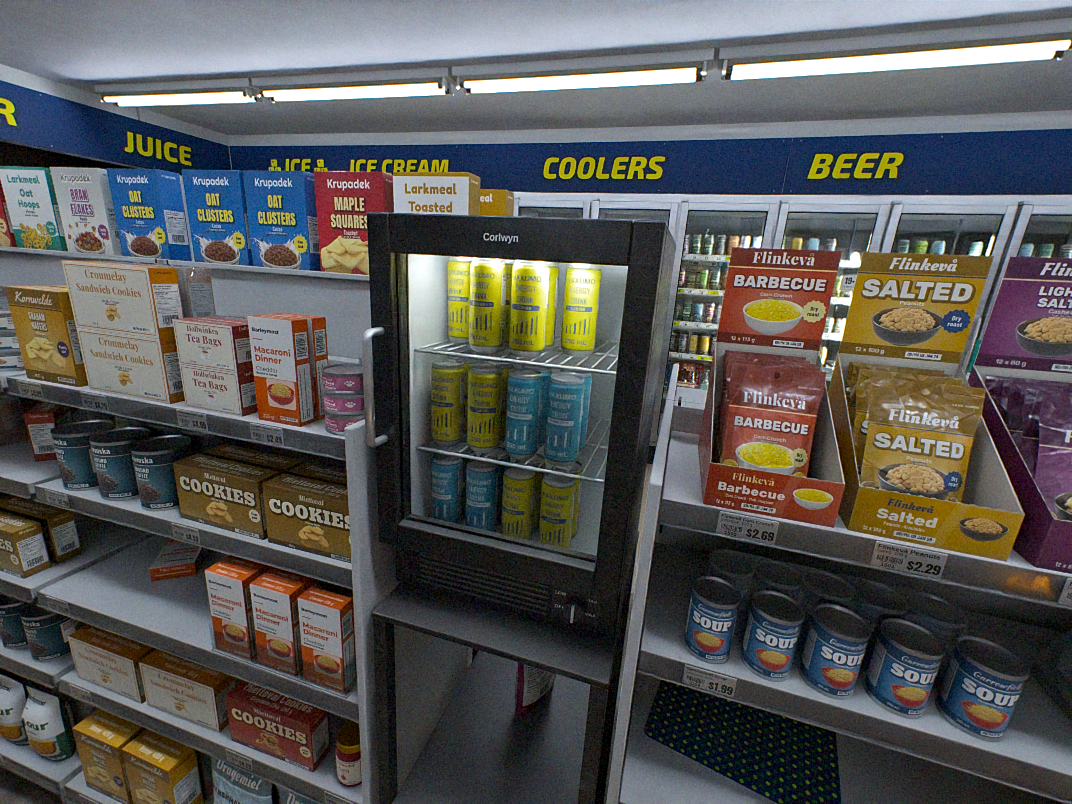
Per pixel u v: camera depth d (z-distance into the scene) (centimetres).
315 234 122.2
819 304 74.5
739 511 63.1
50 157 382.7
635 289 55.2
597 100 285.1
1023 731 63.4
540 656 71.8
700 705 92.5
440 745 100.9
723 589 71.4
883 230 304.5
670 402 95.0
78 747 121.2
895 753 86.2
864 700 66.1
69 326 96.3
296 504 88.5
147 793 116.6
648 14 188.1
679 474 73.5
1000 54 193.0
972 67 220.6
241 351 85.3
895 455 62.5
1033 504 56.0
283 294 122.3
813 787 79.2
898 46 194.5
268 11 205.1
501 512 84.4
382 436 70.7
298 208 118.9
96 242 142.9
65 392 98.0
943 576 56.7
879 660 65.2
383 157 393.1
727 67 213.5
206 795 122.8
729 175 321.7
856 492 58.9
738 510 63.3
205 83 295.0
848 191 304.3
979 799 79.7
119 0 206.0
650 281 54.5
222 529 96.8
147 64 276.6
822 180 307.0
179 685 108.3
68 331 96.3
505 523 77.2
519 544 71.4
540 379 71.3
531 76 243.1
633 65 223.5
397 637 92.1
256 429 84.4
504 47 223.3
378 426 71.3
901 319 71.7
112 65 282.6
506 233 58.2
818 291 74.1
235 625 95.3
